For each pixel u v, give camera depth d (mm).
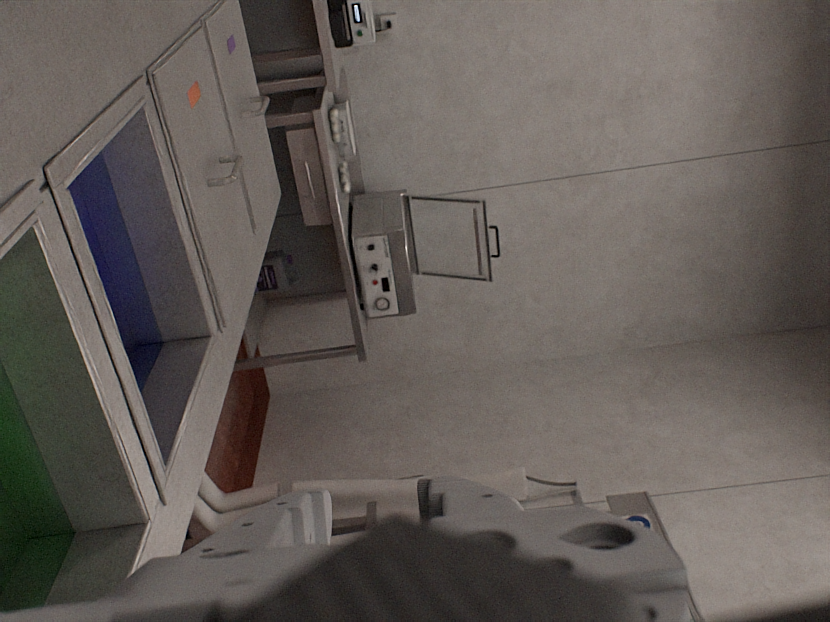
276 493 3575
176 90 951
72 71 680
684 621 61
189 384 888
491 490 129
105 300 674
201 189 1000
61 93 653
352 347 4025
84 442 659
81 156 665
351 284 3803
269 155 1507
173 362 933
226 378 1029
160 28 951
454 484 134
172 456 785
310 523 136
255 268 1288
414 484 3899
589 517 77
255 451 4560
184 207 946
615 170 4438
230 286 1078
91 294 651
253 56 3943
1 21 569
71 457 666
